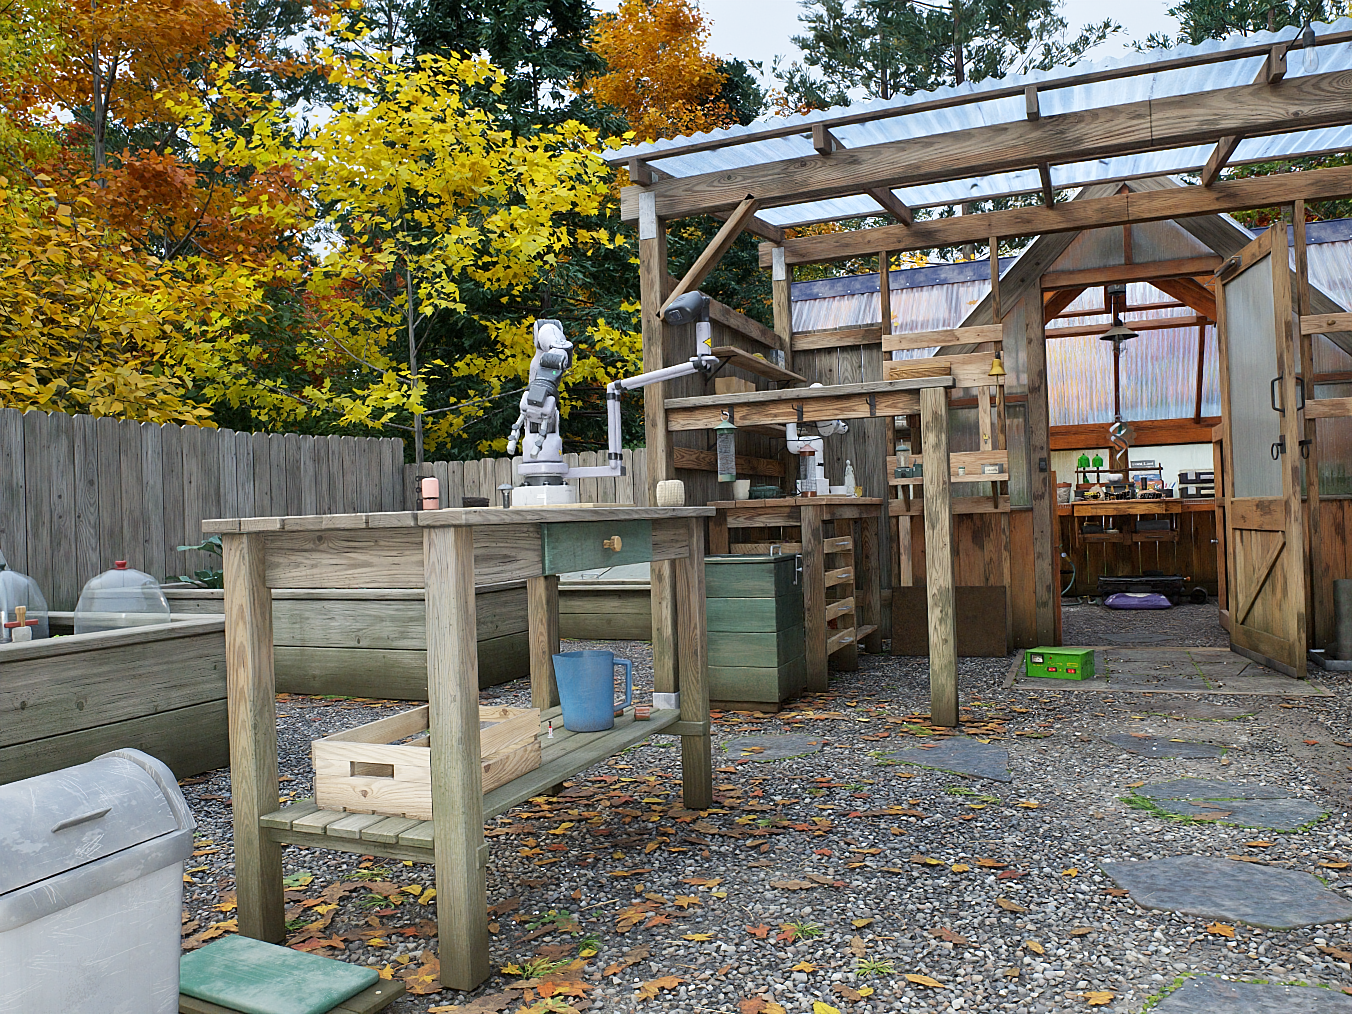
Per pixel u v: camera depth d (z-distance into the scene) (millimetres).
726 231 3874
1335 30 3025
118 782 1270
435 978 1697
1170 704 3762
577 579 6630
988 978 1647
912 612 5387
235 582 1845
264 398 14088
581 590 6600
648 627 6412
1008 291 5429
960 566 5535
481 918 1686
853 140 3965
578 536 2082
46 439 5254
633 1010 1568
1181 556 8028
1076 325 7658
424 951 1808
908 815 2547
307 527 1762
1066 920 1853
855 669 4864
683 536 2639
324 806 1864
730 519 4477
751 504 4429
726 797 2758
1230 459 4923
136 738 2984
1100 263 5274
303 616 4714
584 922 1941
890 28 25600
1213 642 5350
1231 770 2829
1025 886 2042
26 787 1187
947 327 7038
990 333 5254
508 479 7682
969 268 7455
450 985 1661
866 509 5118
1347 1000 1480
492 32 20087
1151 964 1661
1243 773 2797
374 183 15263
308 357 16176
